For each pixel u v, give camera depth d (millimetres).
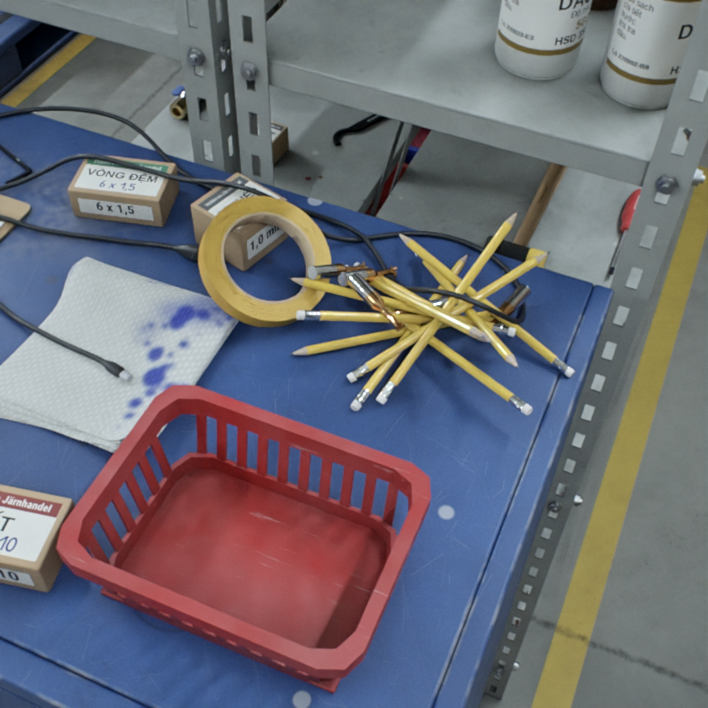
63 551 570
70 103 2689
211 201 822
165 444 708
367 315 747
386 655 605
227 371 756
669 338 2149
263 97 891
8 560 607
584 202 1505
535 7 797
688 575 1760
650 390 2048
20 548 613
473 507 678
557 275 836
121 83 2759
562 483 1116
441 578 641
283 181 1522
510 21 822
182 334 760
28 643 605
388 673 597
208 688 589
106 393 731
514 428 725
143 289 788
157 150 933
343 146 1586
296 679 593
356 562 643
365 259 844
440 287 799
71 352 758
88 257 814
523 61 837
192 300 784
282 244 855
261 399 738
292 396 741
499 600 632
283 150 1560
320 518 665
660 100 814
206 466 688
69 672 594
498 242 752
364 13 919
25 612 619
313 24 903
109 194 846
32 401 725
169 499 672
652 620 1700
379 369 748
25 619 616
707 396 2041
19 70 2731
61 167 919
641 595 1731
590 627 1688
